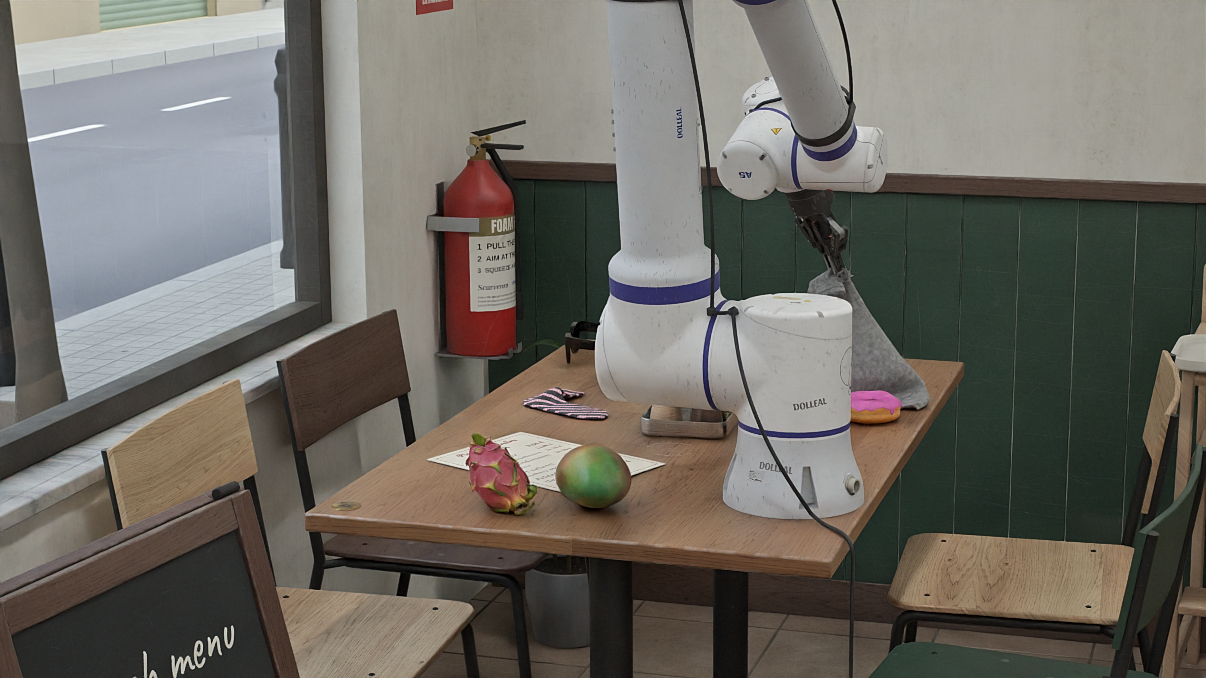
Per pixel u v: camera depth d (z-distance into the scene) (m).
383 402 4.062
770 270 4.636
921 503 4.645
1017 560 3.703
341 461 4.151
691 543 2.846
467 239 4.488
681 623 4.734
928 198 4.503
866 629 4.689
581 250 4.753
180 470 3.369
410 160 4.402
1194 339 4.023
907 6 4.443
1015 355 4.518
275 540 3.886
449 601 3.513
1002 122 4.435
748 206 4.620
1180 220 4.362
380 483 3.137
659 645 4.600
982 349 4.536
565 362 3.905
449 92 4.592
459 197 4.480
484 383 4.900
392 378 4.095
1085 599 3.502
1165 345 4.423
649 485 3.117
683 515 2.970
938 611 3.477
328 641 3.333
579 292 4.774
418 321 4.495
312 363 3.820
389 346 4.094
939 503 4.633
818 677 4.411
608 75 4.662
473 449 2.999
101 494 3.282
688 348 2.981
